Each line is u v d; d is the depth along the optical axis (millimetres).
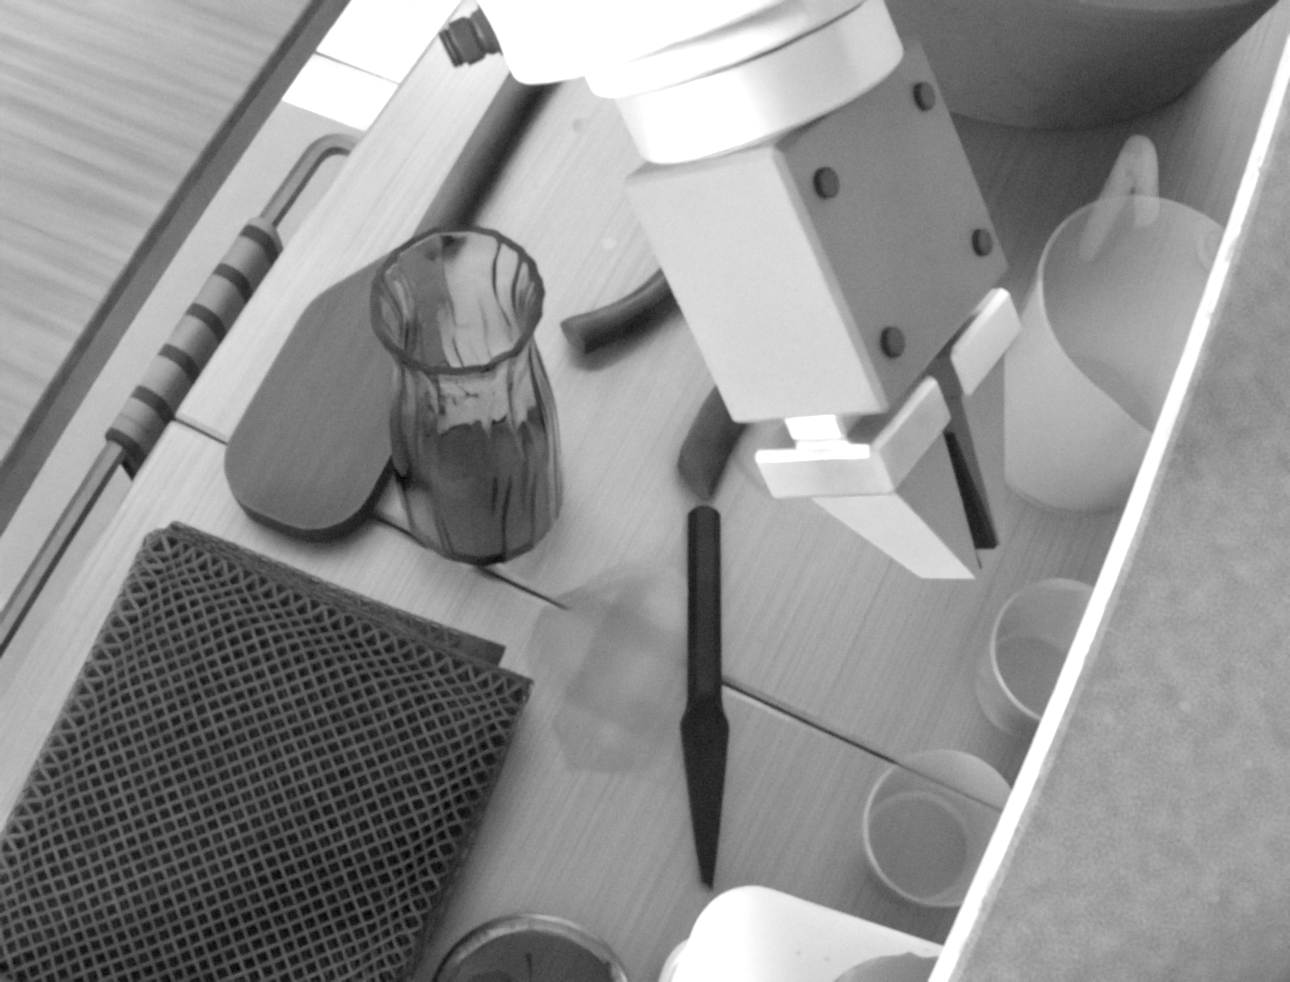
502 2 279
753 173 286
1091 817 354
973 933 344
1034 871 349
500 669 724
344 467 772
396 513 787
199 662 700
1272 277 410
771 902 509
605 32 268
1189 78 864
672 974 619
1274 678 368
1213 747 361
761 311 306
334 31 1955
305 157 917
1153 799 356
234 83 894
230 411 803
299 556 776
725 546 789
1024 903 346
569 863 728
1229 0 727
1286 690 367
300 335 797
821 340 301
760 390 319
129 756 690
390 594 772
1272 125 431
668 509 795
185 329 869
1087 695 365
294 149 1590
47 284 841
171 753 688
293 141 1593
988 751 757
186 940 655
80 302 838
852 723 759
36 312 834
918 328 312
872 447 308
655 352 826
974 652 775
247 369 812
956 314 322
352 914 668
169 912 662
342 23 1961
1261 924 346
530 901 721
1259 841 353
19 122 880
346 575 774
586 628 770
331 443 777
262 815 678
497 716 708
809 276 293
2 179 865
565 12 269
